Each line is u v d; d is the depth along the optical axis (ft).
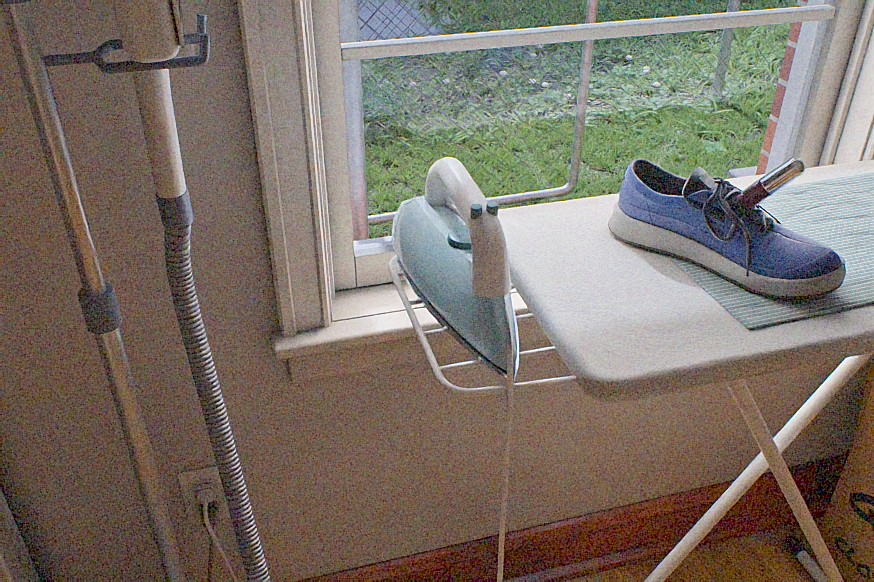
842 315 2.688
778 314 2.681
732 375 2.513
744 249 2.781
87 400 3.595
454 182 2.671
